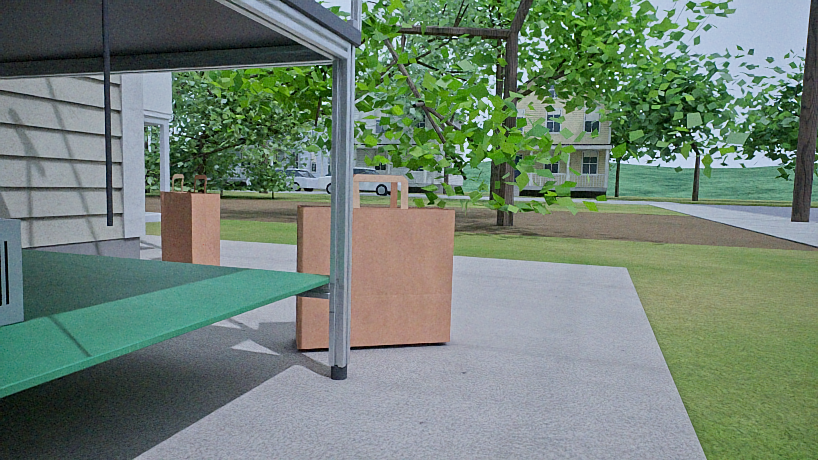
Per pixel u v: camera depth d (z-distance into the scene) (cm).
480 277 280.4
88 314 87.8
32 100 192.9
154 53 138.5
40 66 152.2
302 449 94.6
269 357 143.7
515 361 145.6
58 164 203.1
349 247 127.5
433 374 133.8
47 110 197.9
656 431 105.6
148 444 95.3
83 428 100.9
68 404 111.3
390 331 153.4
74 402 112.4
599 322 191.3
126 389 119.8
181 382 124.6
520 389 125.4
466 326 180.8
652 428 106.9
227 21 109.0
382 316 152.6
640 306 220.0
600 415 112.2
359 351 150.7
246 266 297.1
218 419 105.7
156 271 130.3
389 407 113.3
